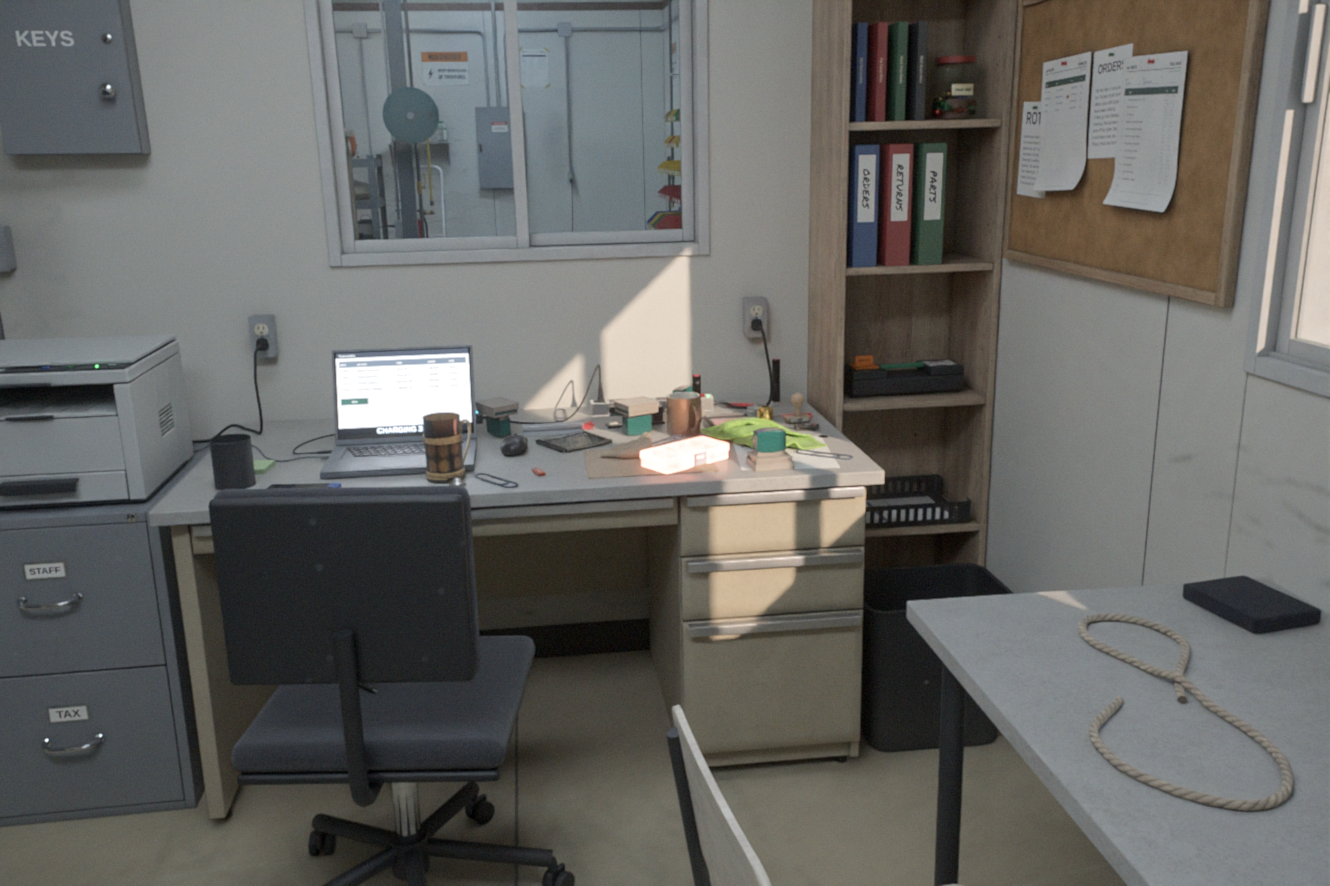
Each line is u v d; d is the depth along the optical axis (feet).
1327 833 3.899
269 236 9.579
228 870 7.784
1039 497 8.959
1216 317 6.574
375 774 6.367
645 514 8.036
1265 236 6.074
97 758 8.328
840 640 8.475
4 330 9.511
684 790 4.520
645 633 10.898
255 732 6.484
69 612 8.034
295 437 9.322
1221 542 6.637
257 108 9.320
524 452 8.718
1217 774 4.254
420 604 5.956
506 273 9.896
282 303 9.727
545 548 10.340
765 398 10.356
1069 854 7.754
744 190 9.972
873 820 8.164
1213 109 6.425
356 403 8.831
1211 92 6.437
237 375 9.832
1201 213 6.577
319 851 7.931
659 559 9.526
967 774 8.726
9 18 8.678
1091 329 8.009
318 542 5.876
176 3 9.059
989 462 9.832
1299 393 5.916
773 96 9.802
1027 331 9.018
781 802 8.403
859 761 8.930
